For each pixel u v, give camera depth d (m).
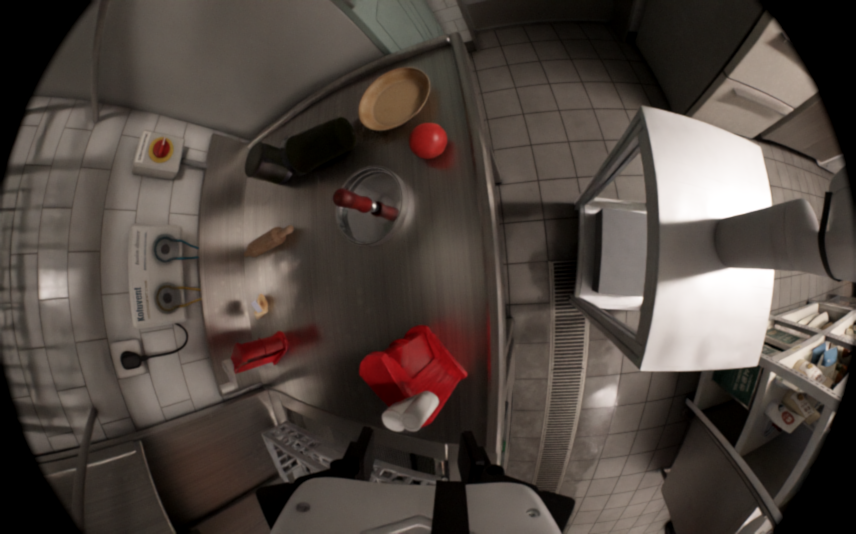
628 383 0.894
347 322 0.441
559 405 1.043
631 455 0.837
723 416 0.440
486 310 0.327
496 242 0.317
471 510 0.059
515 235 1.119
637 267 0.698
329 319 0.459
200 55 0.209
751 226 0.123
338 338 0.453
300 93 0.461
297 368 0.517
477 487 0.073
